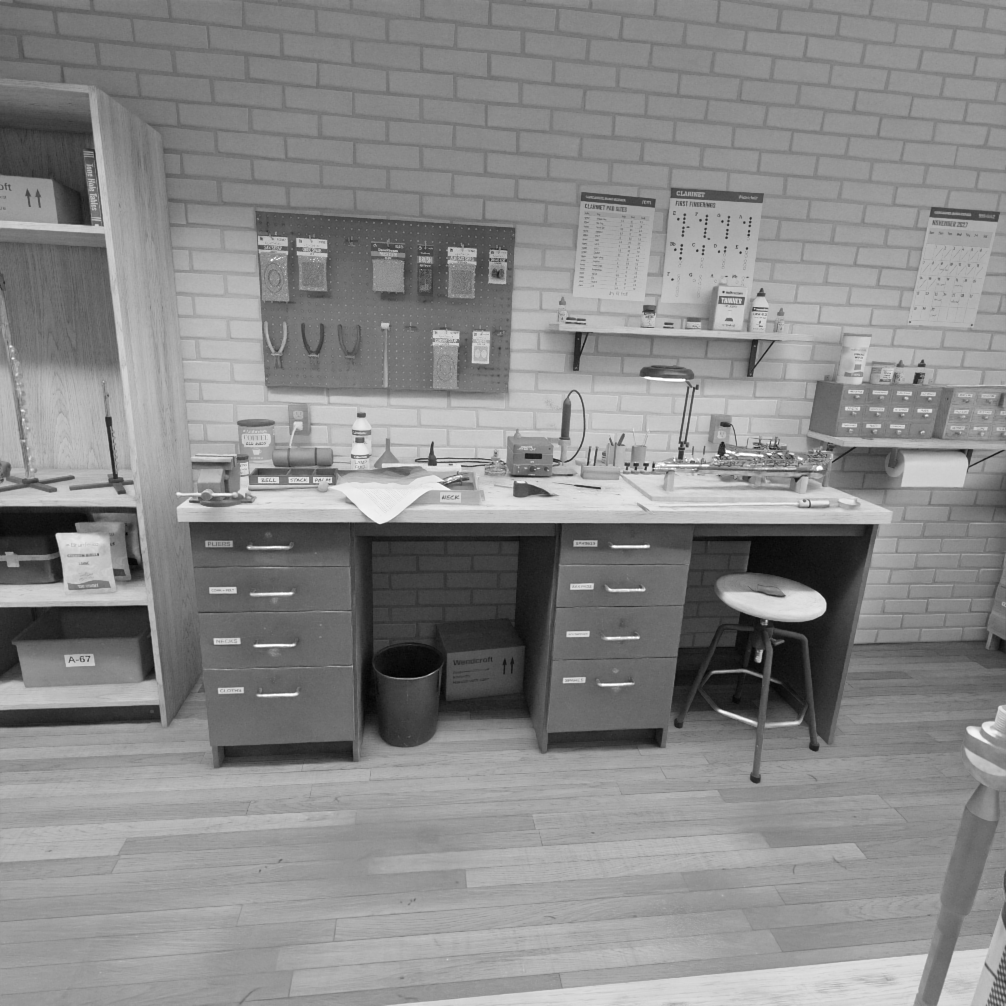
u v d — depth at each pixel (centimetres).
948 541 284.0
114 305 176.3
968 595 293.4
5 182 179.8
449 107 213.3
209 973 134.0
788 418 258.8
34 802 178.1
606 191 226.4
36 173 201.6
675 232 232.9
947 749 219.1
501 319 233.9
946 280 250.7
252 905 149.8
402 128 213.1
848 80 226.5
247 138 208.3
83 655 212.7
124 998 128.3
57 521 218.8
